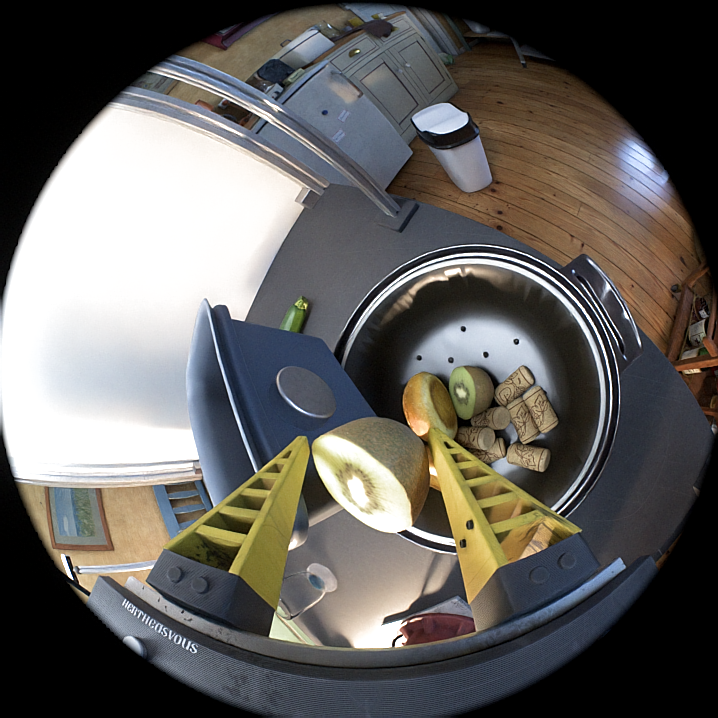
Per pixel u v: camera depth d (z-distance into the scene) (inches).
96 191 6.57
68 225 6.02
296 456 3.48
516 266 6.83
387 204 13.15
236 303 22.48
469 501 2.17
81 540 15.20
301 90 20.89
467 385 8.85
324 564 16.20
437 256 8.94
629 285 20.62
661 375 5.26
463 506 2.25
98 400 15.19
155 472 25.03
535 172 28.88
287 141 27.57
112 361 15.20
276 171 16.28
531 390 7.84
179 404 23.82
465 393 9.03
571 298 6.05
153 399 20.81
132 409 19.12
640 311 19.56
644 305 18.90
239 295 22.19
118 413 17.79
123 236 10.82
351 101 26.50
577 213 25.25
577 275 5.73
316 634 16.42
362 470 3.45
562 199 26.60
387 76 27.35
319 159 33.25
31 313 5.77
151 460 24.10
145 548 27.52
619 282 21.90
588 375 5.72
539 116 24.35
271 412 6.15
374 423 3.74
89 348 12.61
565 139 22.40
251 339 7.91
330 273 17.62
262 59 19.41
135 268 13.18
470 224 11.85
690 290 9.26
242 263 20.34
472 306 9.77
